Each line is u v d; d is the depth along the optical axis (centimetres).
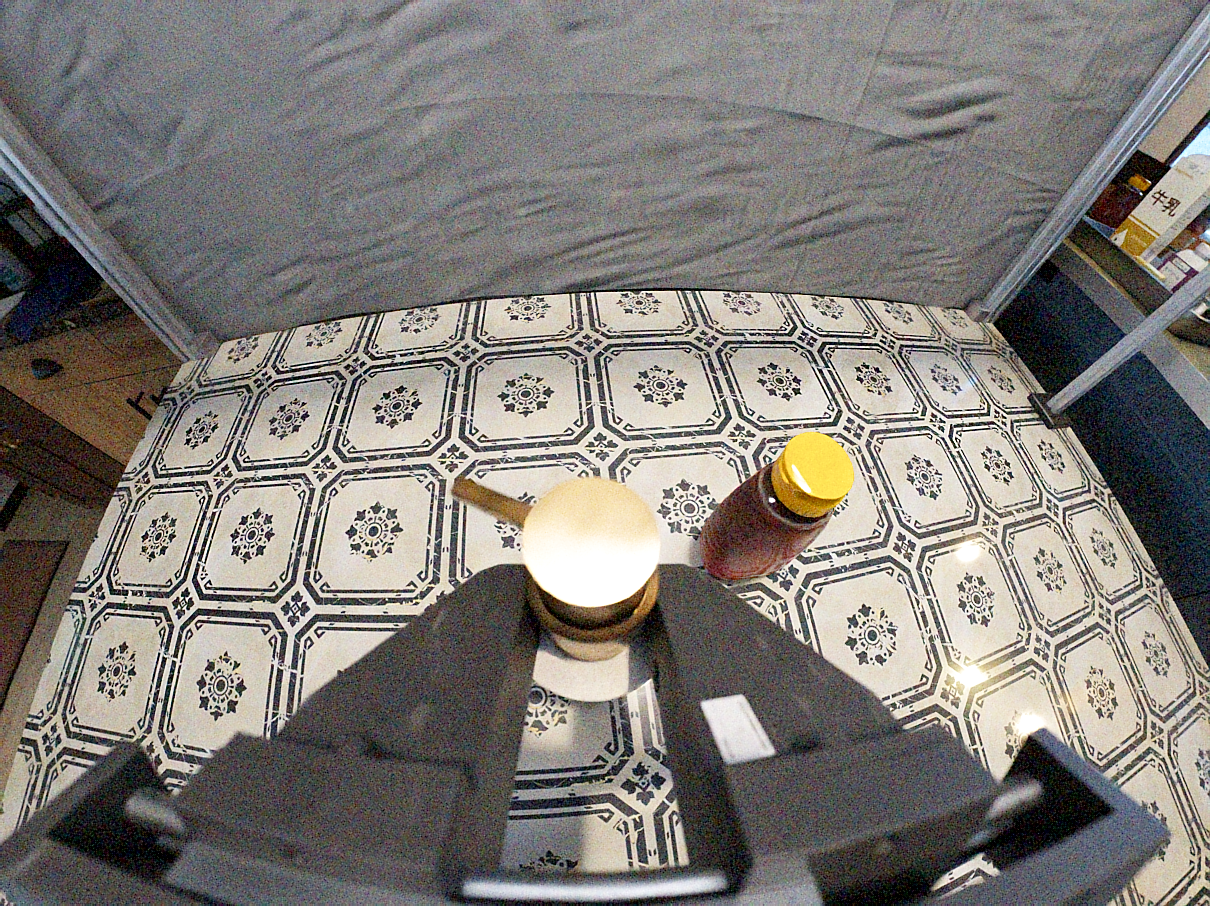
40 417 59.9
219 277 36.0
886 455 37.2
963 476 36.2
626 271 46.7
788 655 7.0
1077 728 21.9
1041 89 25.2
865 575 30.5
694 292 49.3
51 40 13.6
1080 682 24.0
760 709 5.7
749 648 7.3
